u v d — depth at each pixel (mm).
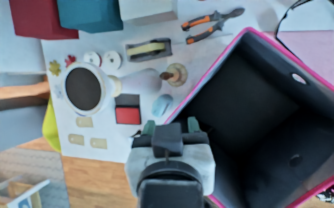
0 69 622
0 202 1581
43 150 1898
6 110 1299
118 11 560
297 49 472
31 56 724
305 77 274
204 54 539
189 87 573
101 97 301
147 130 235
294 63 255
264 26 481
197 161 168
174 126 189
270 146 470
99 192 1811
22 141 1455
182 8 528
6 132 1323
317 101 337
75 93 312
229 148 568
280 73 350
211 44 528
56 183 1954
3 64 630
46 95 1725
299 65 250
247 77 507
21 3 545
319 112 376
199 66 551
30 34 561
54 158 1877
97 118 701
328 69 463
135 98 633
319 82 251
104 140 712
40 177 2006
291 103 490
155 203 136
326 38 450
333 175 270
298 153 359
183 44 550
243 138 550
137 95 628
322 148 322
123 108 643
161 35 562
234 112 541
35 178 2034
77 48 657
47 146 1874
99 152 736
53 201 2035
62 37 613
